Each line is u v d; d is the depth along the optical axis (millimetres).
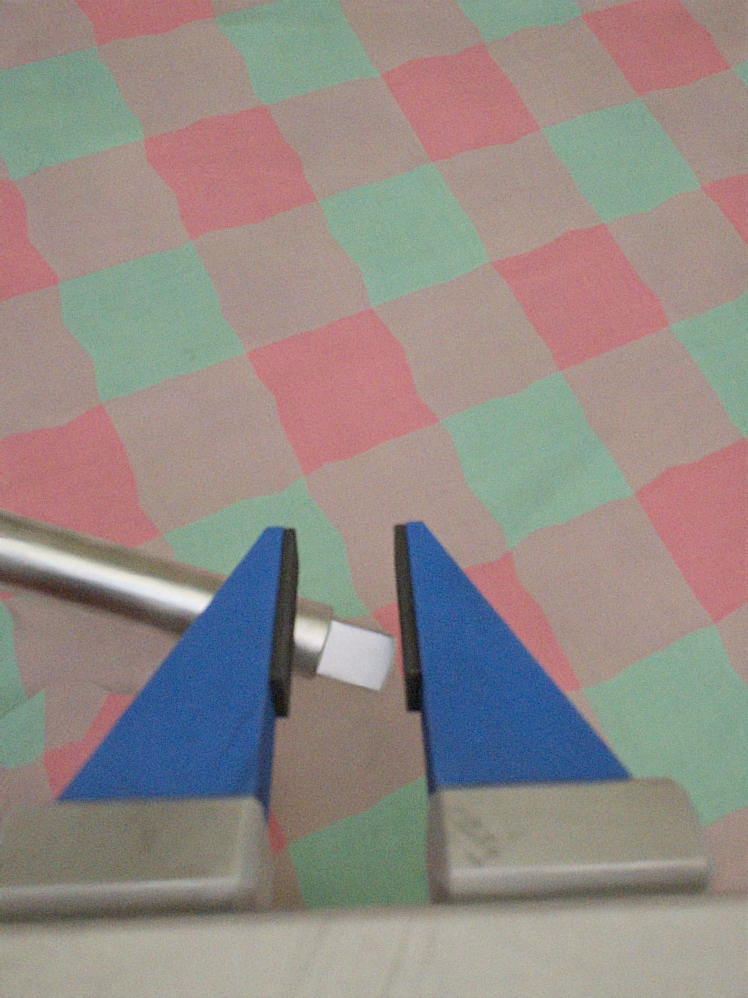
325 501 190
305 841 164
